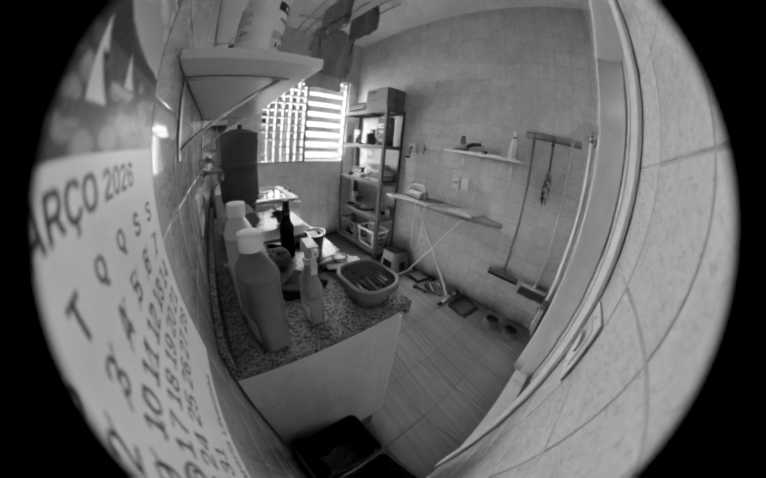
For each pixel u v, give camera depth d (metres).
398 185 2.646
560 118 1.201
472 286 2.077
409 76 2.205
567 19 0.783
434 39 1.830
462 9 1.395
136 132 0.077
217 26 0.420
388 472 0.522
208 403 0.109
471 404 1.002
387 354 0.709
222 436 0.090
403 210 2.649
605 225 0.765
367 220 3.155
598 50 0.476
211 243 0.700
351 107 2.677
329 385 0.550
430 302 2.029
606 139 0.678
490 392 1.071
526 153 1.493
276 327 0.406
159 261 0.125
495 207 1.794
